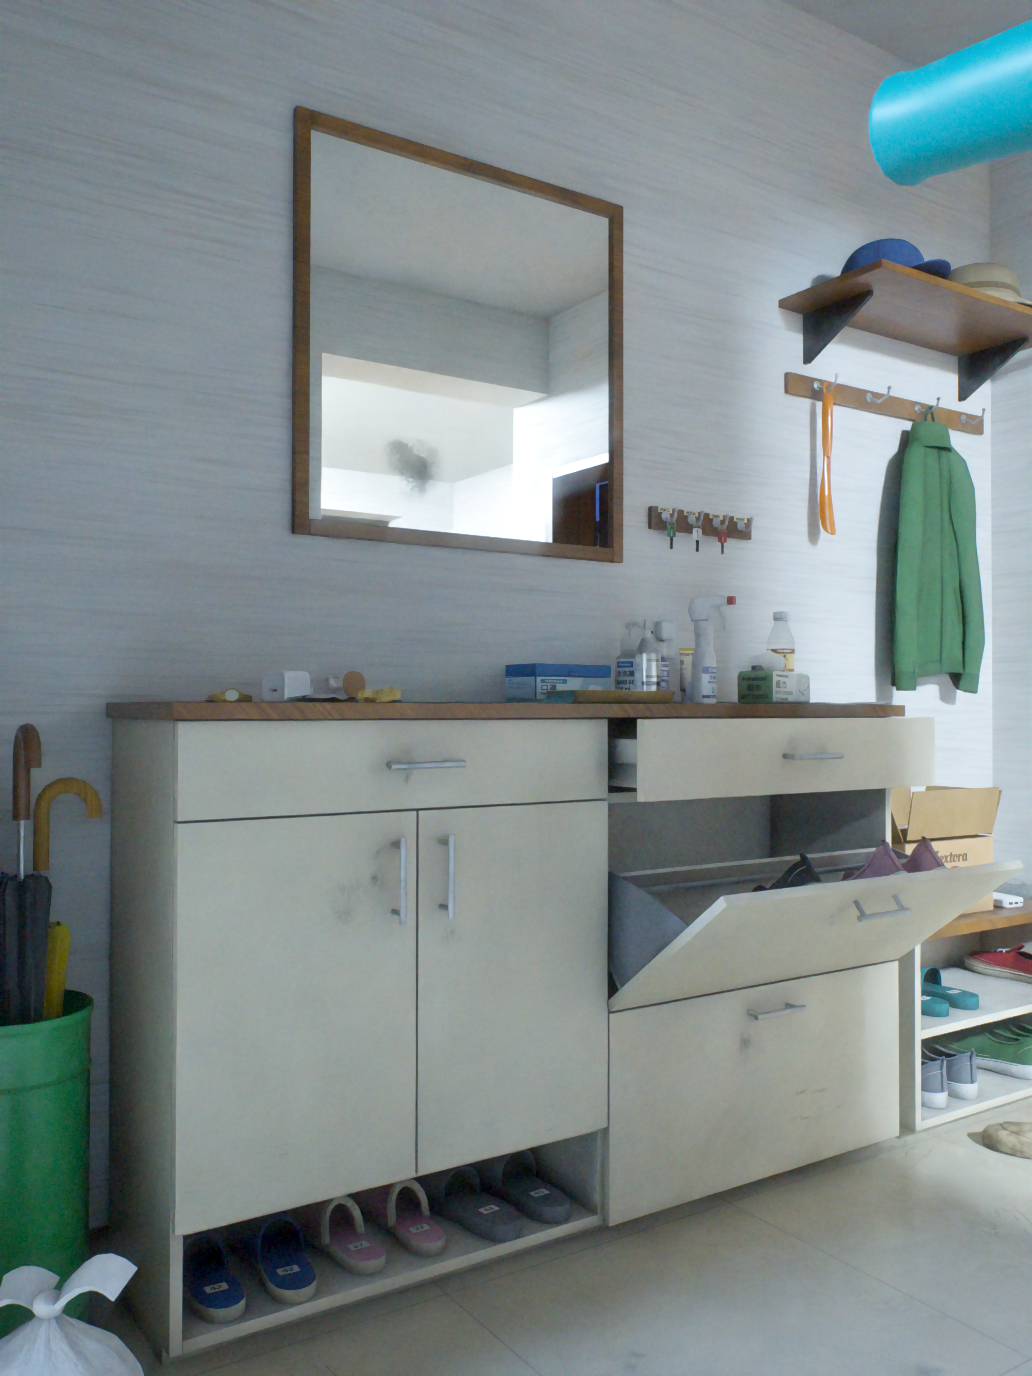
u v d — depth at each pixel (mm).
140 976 1678
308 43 2048
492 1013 1810
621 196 2439
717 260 2590
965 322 2793
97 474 1838
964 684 2934
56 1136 1542
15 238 1774
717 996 2074
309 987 1640
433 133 2187
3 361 1763
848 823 2444
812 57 2771
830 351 2793
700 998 2052
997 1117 2541
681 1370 1568
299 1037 1631
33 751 1498
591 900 1920
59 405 1807
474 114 2238
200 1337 1566
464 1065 1780
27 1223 1514
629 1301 1750
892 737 2212
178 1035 1536
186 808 1546
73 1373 1246
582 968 1908
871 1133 2299
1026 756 3047
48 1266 1532
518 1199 1954
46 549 1794
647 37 2484
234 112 1971
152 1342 1615
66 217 1816
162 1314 1569
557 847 1883
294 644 2019
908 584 2803
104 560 1842
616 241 2407
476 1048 1793
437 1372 1563
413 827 1736
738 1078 2100
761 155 2671
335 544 2065
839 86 2823
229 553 1956
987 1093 2557
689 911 2117
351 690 1907
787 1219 2032
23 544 1775
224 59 1962
